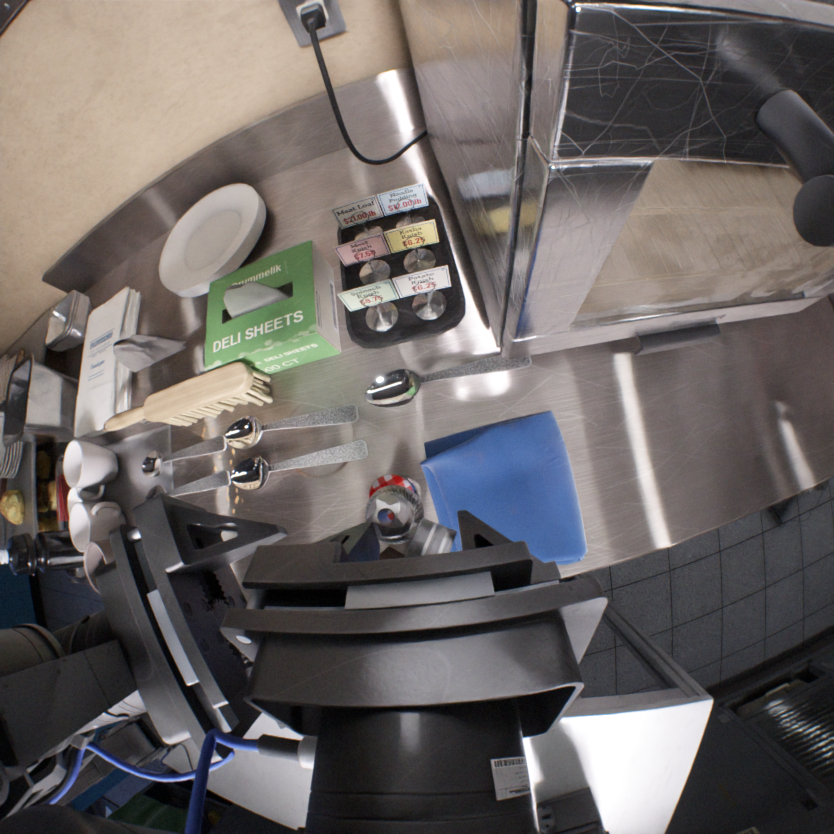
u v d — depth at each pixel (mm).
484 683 60
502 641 69
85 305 534
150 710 83
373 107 423
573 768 336
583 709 372
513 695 56
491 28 77
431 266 418
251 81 336
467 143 195
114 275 591
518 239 169
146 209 484
